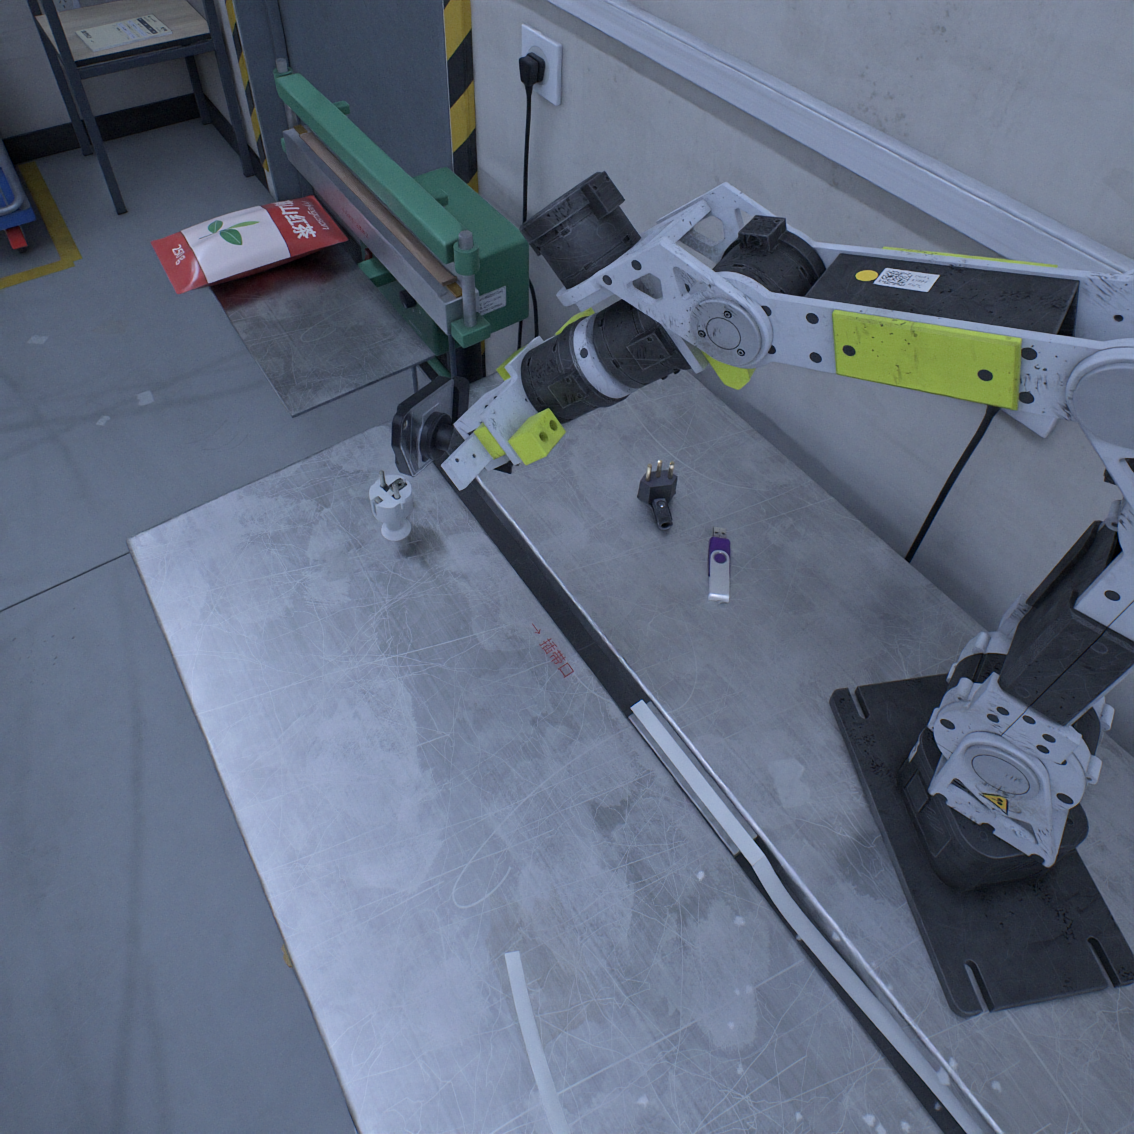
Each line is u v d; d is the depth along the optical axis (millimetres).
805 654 737
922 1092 539
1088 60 600
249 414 1956
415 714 691
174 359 2084
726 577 780
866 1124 514
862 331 422
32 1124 1064
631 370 549
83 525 1722
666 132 1003
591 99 1101
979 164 695
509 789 650
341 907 591
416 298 1025
